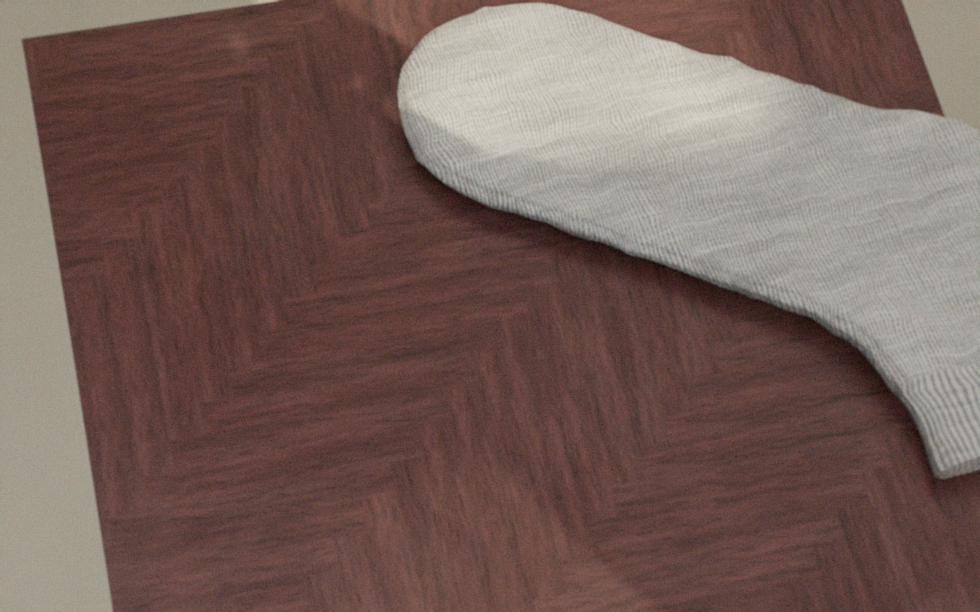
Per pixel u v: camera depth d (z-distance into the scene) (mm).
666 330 848
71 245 861
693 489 815
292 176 879
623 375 838
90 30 912
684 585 796
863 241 851
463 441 823
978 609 794
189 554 799
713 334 847
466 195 863
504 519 807
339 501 810
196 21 915
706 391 835
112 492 810
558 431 825
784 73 908
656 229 852
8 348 838
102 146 884
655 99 882
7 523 803
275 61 906
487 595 793
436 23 917
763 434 826
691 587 796
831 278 843
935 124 879
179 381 833
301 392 831
